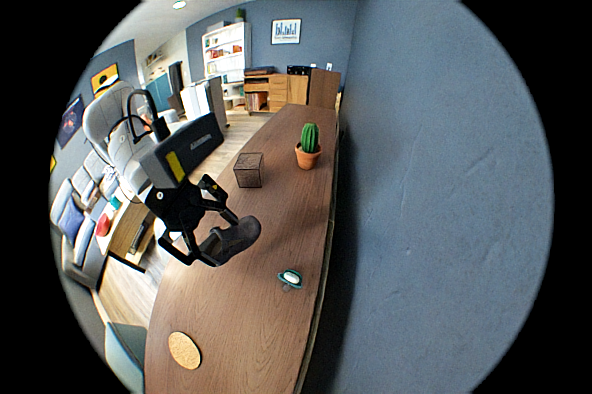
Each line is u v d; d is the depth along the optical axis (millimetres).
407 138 234
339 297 448
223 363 149
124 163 82
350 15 844
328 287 648
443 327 63
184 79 1867
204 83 1101
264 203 408
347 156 919
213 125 99
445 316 70
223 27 963
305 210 404
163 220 137
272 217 383
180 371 90
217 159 1486
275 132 666
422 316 103
